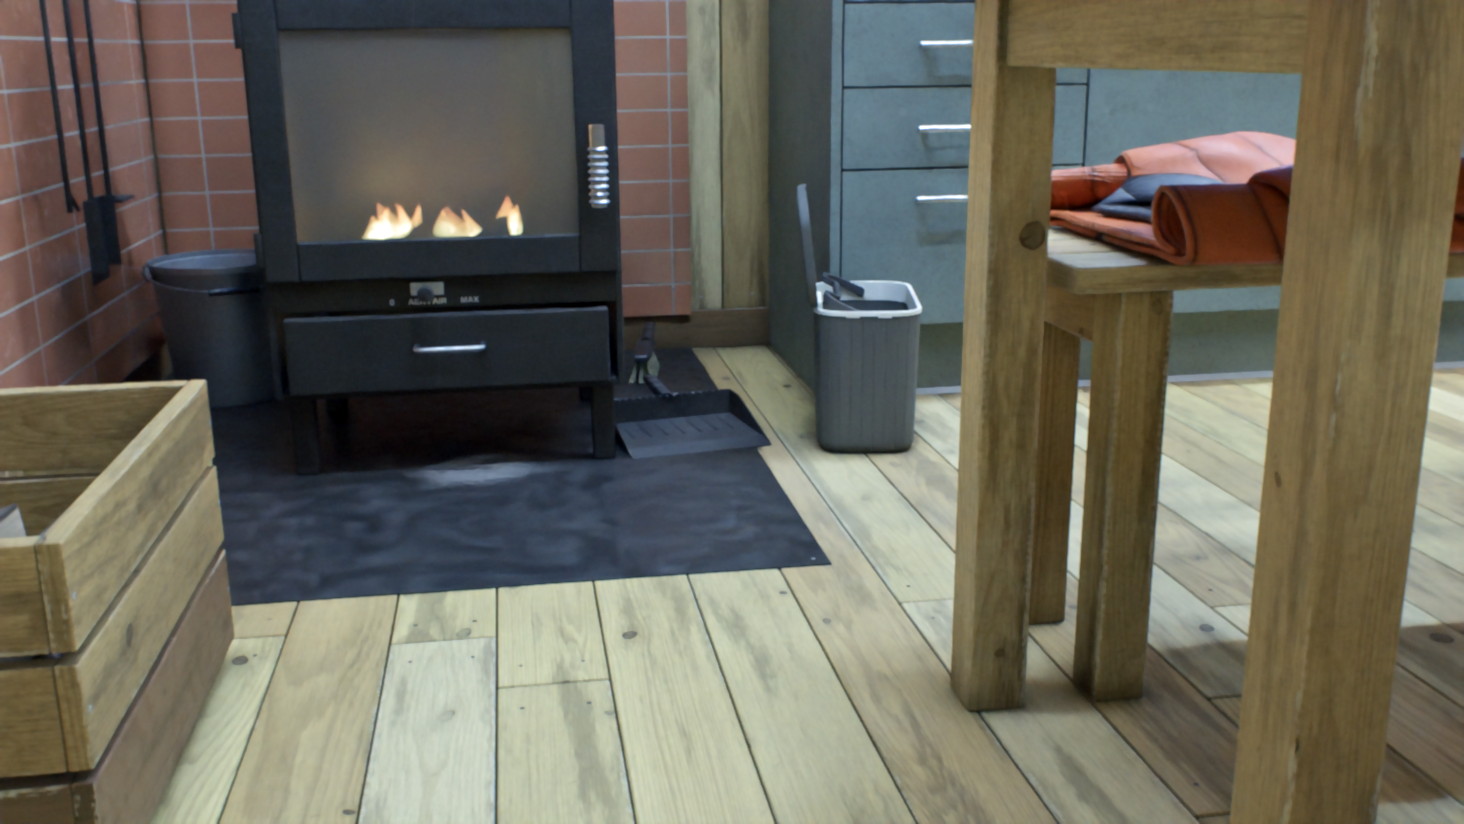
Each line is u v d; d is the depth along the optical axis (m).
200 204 2.790
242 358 2.543
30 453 1.408
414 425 2.429
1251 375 2.718
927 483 2.082
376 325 2.060
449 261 2.051
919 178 2.444
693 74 2.905
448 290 2.086
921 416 2.460
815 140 2.519
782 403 2.564
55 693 0.985
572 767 1.266
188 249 2.809
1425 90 0.691
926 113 2.416
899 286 2.431
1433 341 0.729
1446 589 1.658
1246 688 0.830
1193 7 0.871
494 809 1.200
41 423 1.402
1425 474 2.100
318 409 2.545
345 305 2.067
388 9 1.947
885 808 1.193
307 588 1.692
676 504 1.991
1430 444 2.256
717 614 1.607
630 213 2.934
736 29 2.895
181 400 1.348
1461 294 2.676
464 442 2.319
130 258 2.543
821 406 2.231
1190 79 2.477
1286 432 0.772
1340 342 0.720
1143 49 0.942
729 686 1.425
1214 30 0.847
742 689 1.417
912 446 2.276
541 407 2.542
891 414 2.210
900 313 2.162
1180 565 1.744
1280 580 0.786
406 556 1.796
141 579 1.154
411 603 1.649
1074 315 1.386
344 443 2.321
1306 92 0.736
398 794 1.223
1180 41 0.890
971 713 1.361
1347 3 0.697
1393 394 0.733
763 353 2.988
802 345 2.724
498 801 1.211
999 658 1.352
